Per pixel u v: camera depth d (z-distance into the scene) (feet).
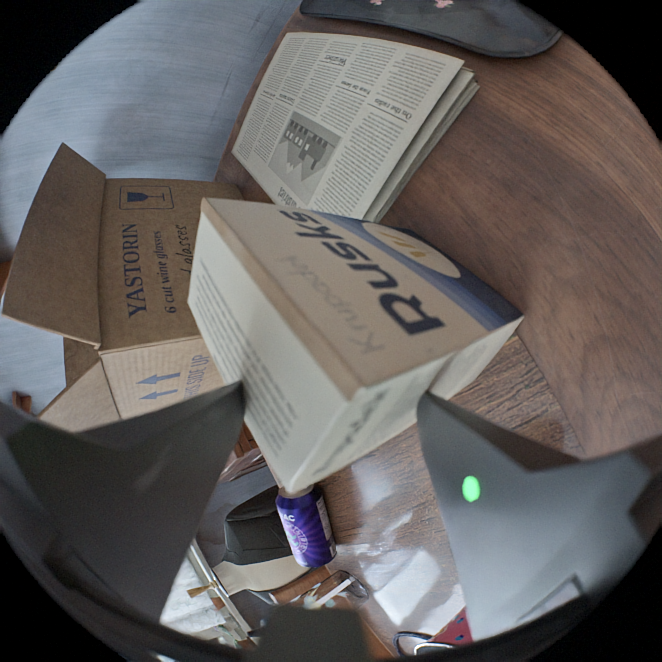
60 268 0.506
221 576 1.738
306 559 0.970
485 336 0.320
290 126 0.828
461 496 0.194
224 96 1.179
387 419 0.278
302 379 0.216
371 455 0.864
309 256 0.289
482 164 0.490
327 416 0.199
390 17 0.494
